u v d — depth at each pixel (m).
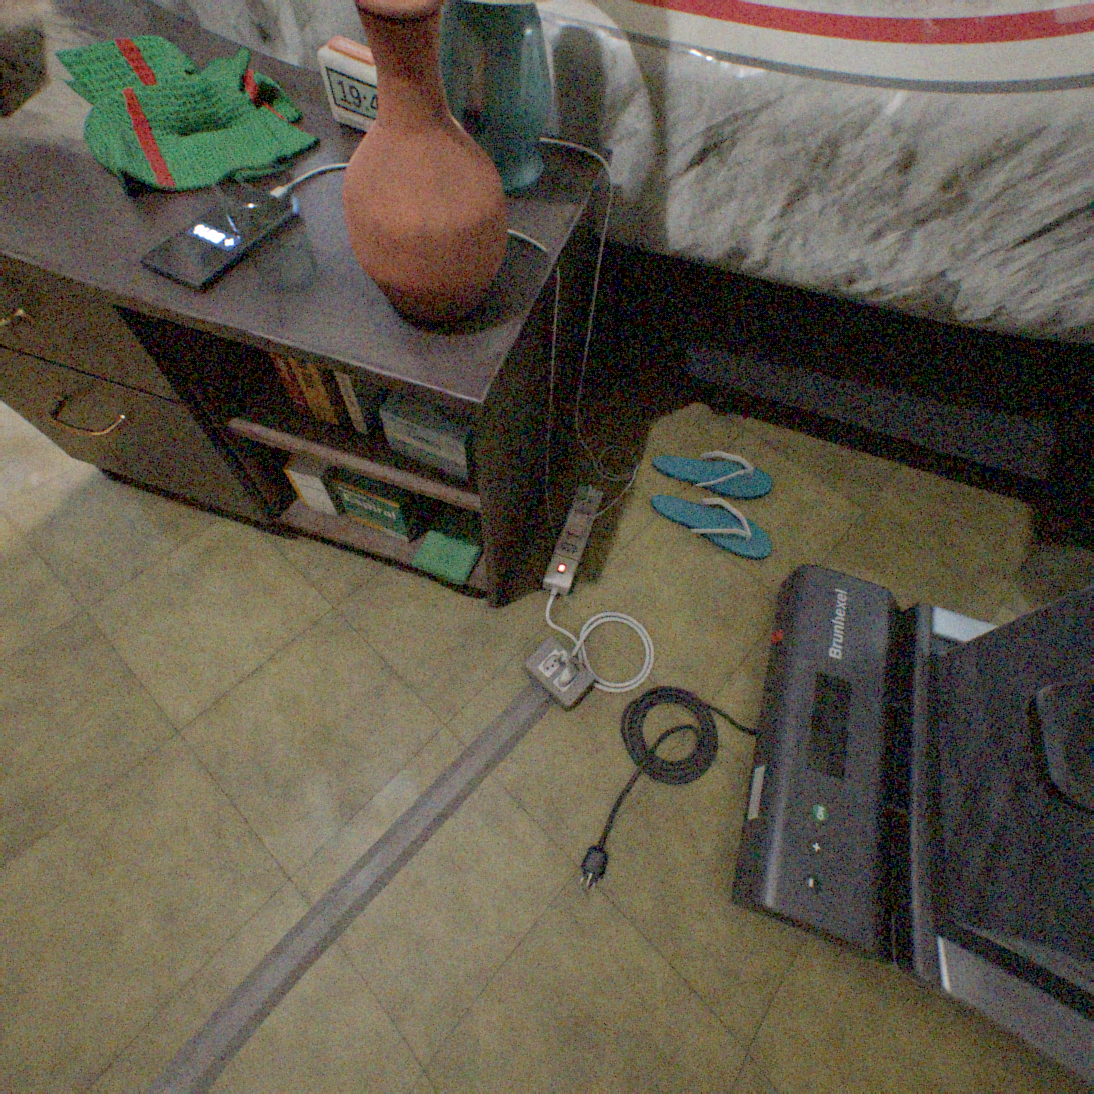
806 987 0.842
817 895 0.784
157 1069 0.781
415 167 0.468
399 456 0.843
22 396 0.921
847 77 0.672
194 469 0.946
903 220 0.758
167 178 0.675
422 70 0.430
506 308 0.613
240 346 0.833
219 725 0.965
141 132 0.698
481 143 0.648
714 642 1.082
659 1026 0.811
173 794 0.913
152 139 0.701
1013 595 1.166
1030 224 0.728
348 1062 0.780
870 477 1.288
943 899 0.810
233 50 0.817
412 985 0.816
